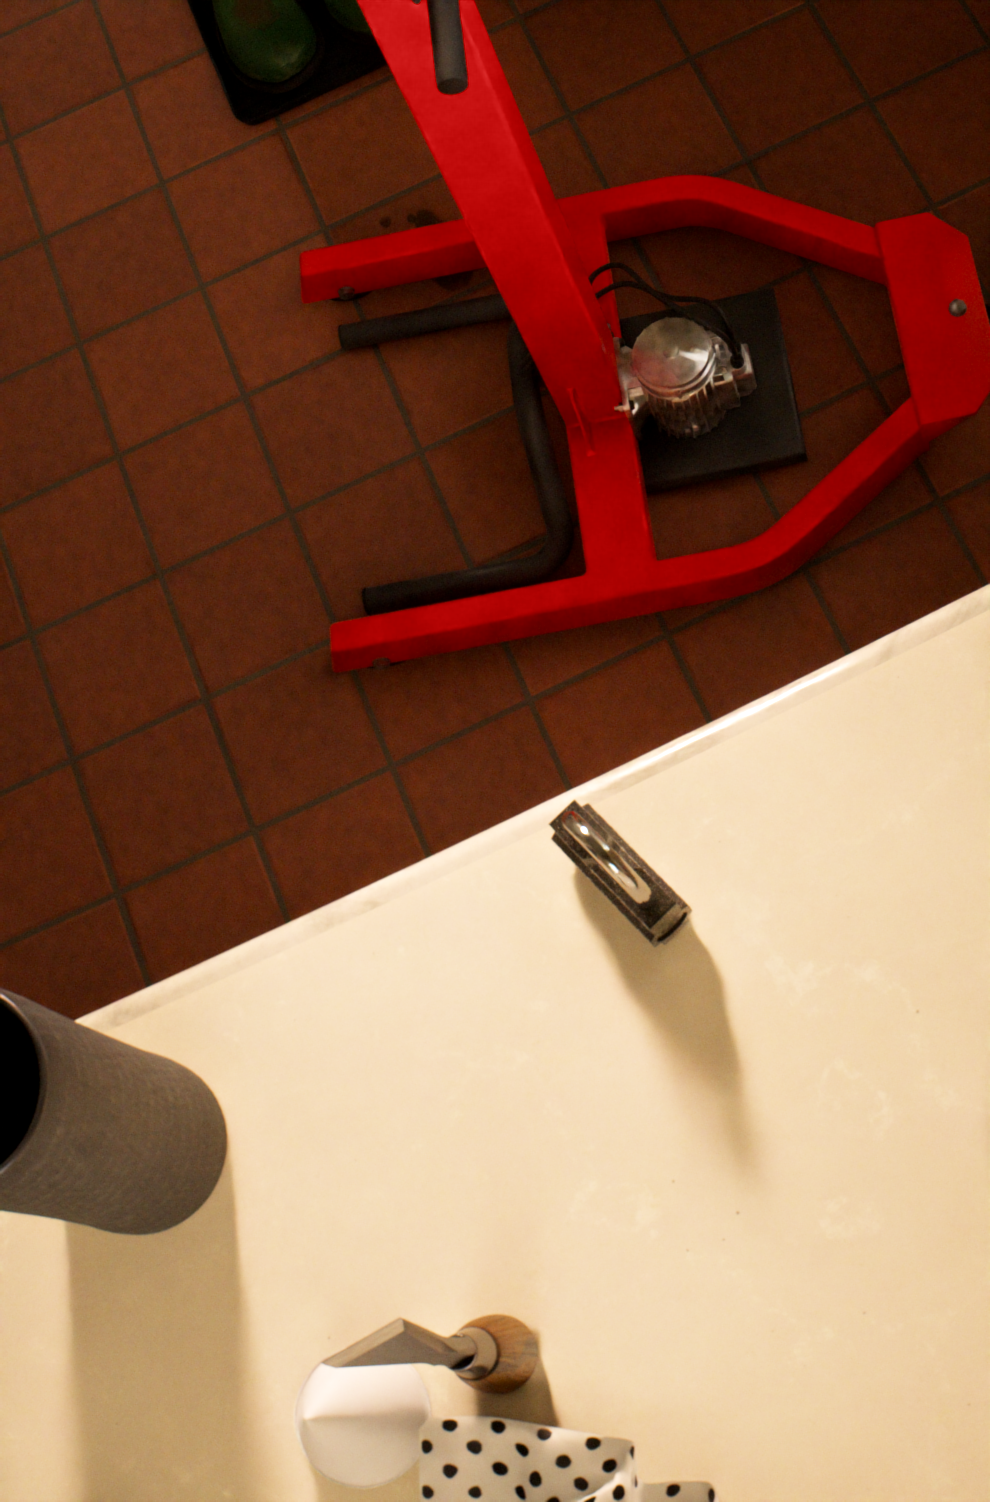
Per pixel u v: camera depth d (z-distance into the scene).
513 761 2.183
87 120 2.640
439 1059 1.179
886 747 1.234
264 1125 1.172
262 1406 1.096
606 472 2.234
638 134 2.526
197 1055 1.196
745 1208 1.119
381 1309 1.115
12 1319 1.132
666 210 2.399
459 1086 1.170
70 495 2.394
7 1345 1.125
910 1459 1.045
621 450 2.244
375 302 2.464
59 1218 1.057
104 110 2.644
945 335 2.250
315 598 2.298
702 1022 1.171
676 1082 1.157
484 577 2.248
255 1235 1.142
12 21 2.730
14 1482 1.087
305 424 2.400
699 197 2.378
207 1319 1.122
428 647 2.207
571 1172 1.140
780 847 1.214
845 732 1.242
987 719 1.234
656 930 1.163
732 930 1.194
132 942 2.138
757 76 2.543
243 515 2.356
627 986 1.186
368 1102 1.172
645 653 2.222
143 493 2.384
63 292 2.525
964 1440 1.046
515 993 1.192
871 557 2.240
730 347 2.189
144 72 2.663
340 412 2.402
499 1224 1.130
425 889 1.228
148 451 2.409
